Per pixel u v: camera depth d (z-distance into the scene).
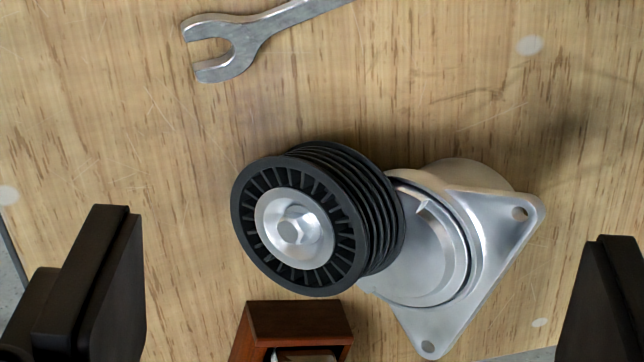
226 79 0.353
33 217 0.391
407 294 0.379
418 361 0.516
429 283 0.370
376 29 0.359
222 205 0.407
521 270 0.478
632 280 0.149
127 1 0.330
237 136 0.383
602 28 0.379
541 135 0.415
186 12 0.338
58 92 0.351
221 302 0.451
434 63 0.376
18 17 0.325
